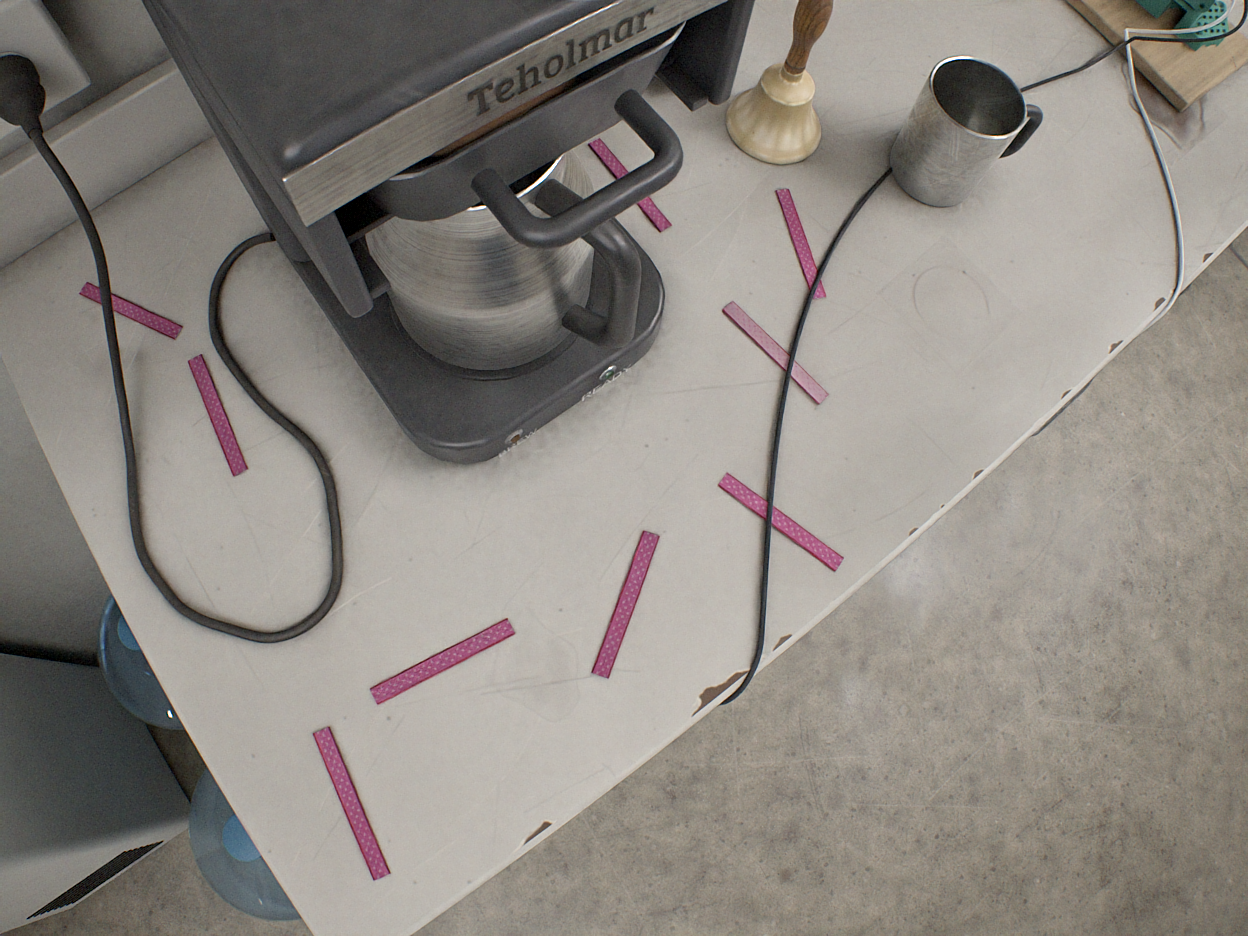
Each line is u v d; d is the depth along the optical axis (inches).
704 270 24.29
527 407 20.90
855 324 24.03
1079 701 56.52
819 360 23.59
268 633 20.17
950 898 51.87
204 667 20.00
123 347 22.57
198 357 22.53
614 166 25.20
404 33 9.62
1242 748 55.79
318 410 22.30
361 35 9.58
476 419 20.72
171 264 23.47
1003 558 59.64
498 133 11.52
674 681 20.62
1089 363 24.15
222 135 16.68
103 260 18.64
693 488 22.21
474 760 19.75
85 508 21.05
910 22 28.17
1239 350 66.89
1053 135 26.96
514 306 17.81
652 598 21.24
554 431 22.49
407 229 16.42
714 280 24.20
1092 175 26.53
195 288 23.26
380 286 13.19
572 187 17.23
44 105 17.51
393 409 20.76
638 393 22.96
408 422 20.63
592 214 11.90
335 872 18.69
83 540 40.32
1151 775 54.96
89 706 46.04
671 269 24.23
